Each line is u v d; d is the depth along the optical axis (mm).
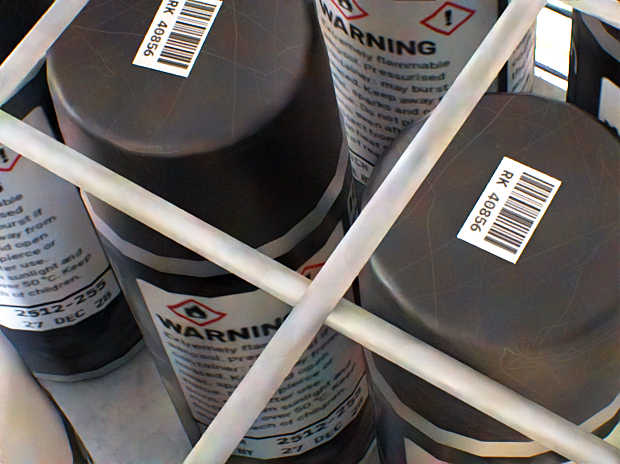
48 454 327
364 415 486
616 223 311
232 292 379
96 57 341
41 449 322
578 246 309
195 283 374
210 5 344
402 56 437
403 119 466
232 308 386
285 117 336
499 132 323
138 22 345
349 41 444
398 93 454
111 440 526
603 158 318
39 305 486
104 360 529
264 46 338
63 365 524
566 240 310
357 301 429
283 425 453
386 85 453
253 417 136
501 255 310
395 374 336
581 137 320
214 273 370
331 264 142
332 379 444
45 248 460
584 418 337
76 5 158
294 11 342
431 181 319
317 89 345
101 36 344
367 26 431
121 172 340
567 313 303
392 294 311
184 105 333
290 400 439
